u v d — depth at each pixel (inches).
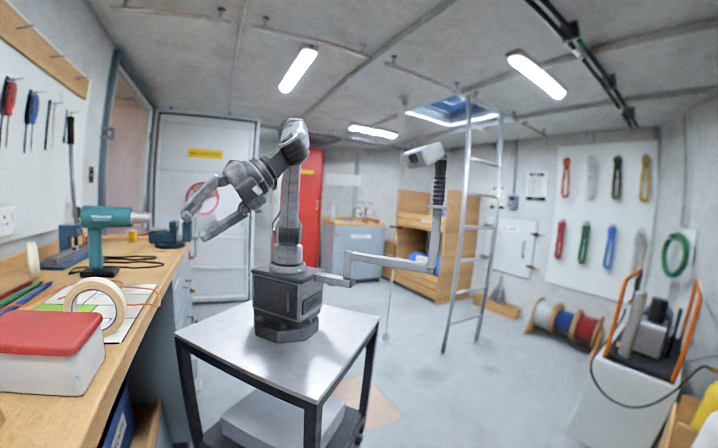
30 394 8.23
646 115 52.03
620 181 66.22
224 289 103.04
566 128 79.81
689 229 41.31
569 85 51.34
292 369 26.19
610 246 71.10
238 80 71.30
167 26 42.31
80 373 9.61
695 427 16.86
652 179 58.03
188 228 46.47
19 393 7.96
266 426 33.41
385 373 67.33
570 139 84.08
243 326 34.58
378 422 49.33
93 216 24.91
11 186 21.54
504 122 83.41
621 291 36.17
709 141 33.58
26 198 24.65
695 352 32.48
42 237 29.33
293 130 21.22
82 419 8.23
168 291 33.43
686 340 24.71
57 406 8.32
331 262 140.15
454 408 52.86
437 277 127.63
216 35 47.58
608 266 69.65
